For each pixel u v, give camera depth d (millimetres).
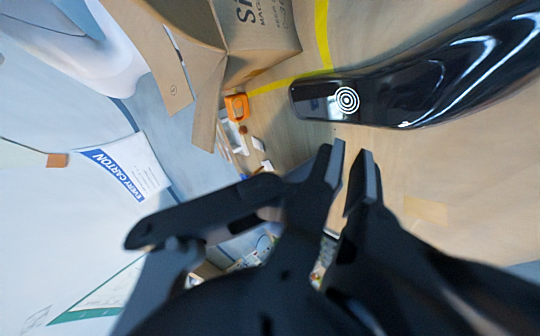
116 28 281
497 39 76
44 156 381
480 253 138
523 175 103
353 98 134
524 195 107
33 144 374
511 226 118
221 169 786
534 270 616
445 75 84
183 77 263
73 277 479
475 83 82
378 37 106
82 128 396
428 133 111
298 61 187
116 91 332
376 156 163
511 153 100
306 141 274
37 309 470
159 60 251
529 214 111
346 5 113
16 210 393
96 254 486
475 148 104
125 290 572
